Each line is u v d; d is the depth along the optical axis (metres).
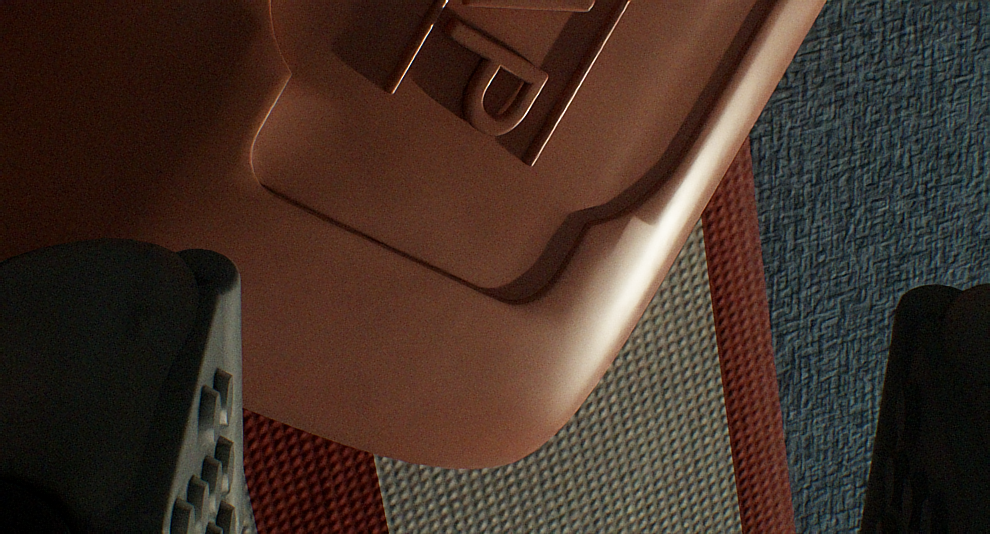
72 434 0.110
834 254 0.245
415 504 0.229
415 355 0.187
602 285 0.194
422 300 0.185
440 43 0.177
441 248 0.185
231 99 0.170
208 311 0.120
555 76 0.183
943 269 0.253
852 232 0.245
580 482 0.238
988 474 0.112
